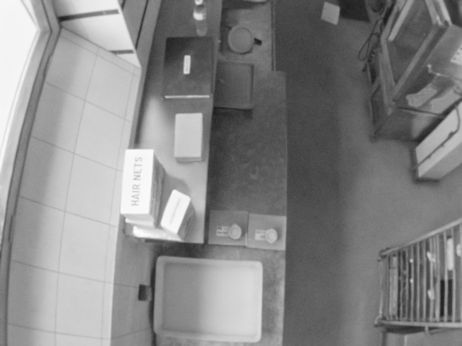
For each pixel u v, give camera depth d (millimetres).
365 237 3035
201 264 1948
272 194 2078
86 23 1175
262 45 2564
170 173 1439
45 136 1084
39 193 1037
